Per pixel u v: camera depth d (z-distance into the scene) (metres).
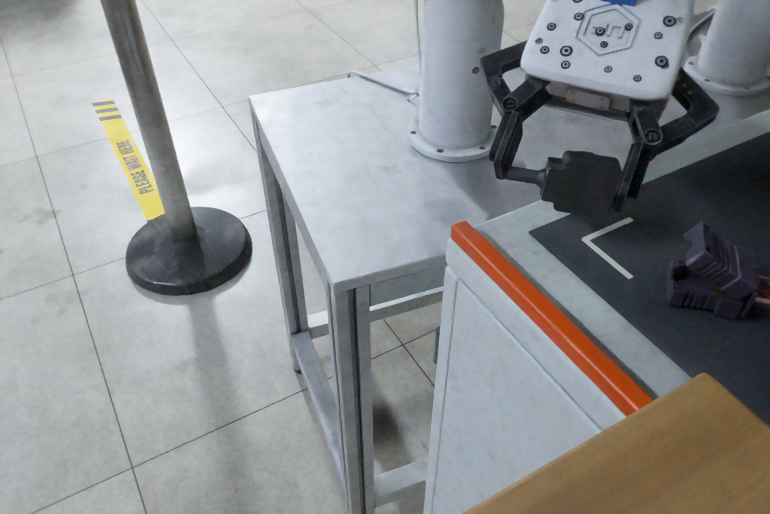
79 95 2.250
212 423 1.281
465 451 0.596
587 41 0.426
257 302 1.521
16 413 1.301
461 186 0.782
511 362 0.459
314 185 0.786
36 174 1.906
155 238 1.622
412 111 0.912
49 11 2.791
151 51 2.499
